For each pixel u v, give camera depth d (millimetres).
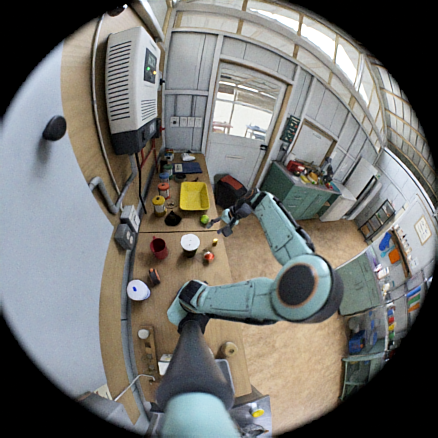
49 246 73
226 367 300
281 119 1238
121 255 458
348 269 1086
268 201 238
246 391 201
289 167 1555
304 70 611
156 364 272
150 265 606
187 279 593
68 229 114
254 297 129
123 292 507
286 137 1431
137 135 344
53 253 78
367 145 1282
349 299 906
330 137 1430
